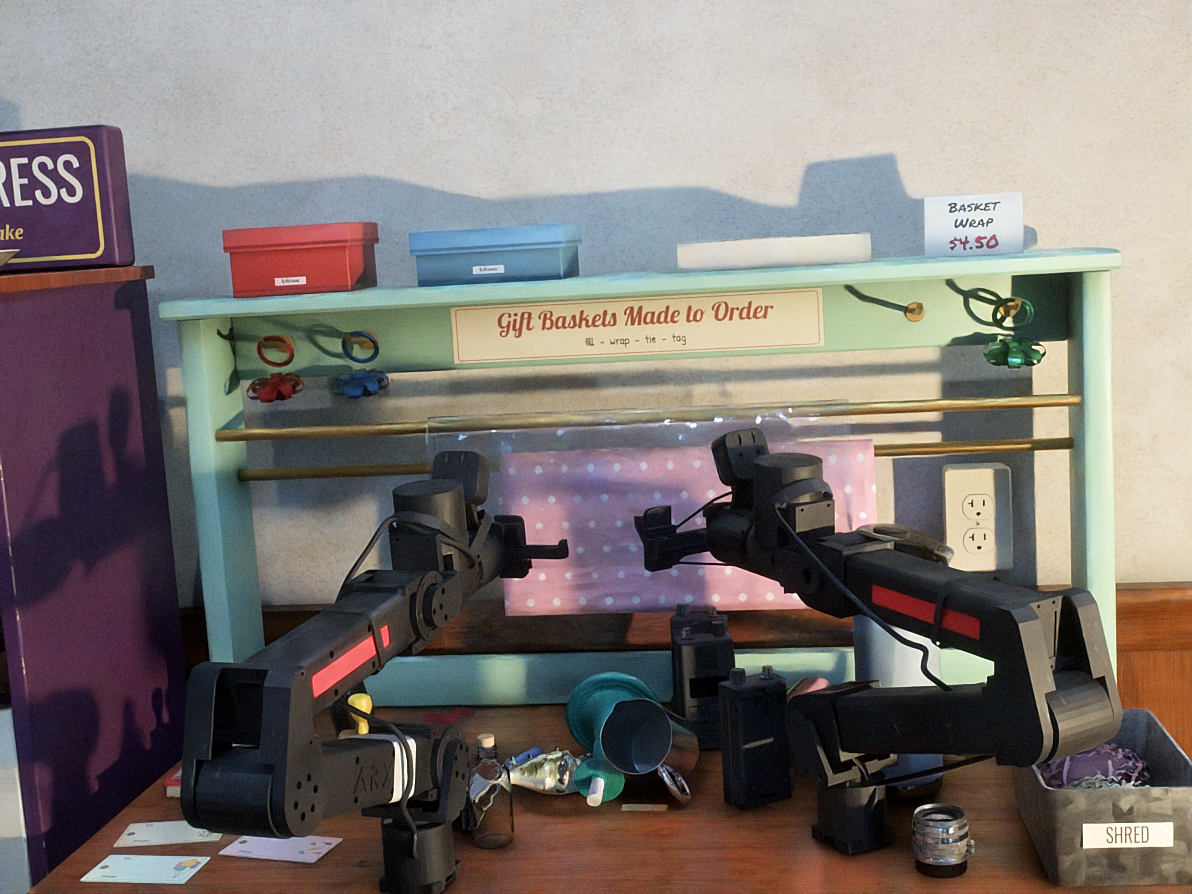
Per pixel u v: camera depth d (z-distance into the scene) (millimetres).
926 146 1762
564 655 1804
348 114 1845
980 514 1741
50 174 1737
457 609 1326
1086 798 1235
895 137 1765
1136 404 1773
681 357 1733
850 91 1764
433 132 1834
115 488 1711
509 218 1838
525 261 1637
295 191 1867
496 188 1834
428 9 1814
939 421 1806
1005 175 1755
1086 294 1579
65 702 1580
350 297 1646
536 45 1804
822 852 1349
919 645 1214
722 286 1592
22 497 1511
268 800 1058
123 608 1719
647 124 1800
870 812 1343
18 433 1509
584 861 1361
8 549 1487
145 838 1471
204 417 1725
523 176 1828
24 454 1518
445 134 1833
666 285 1600
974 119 1751
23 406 1520
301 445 1913
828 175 1781
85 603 1631
